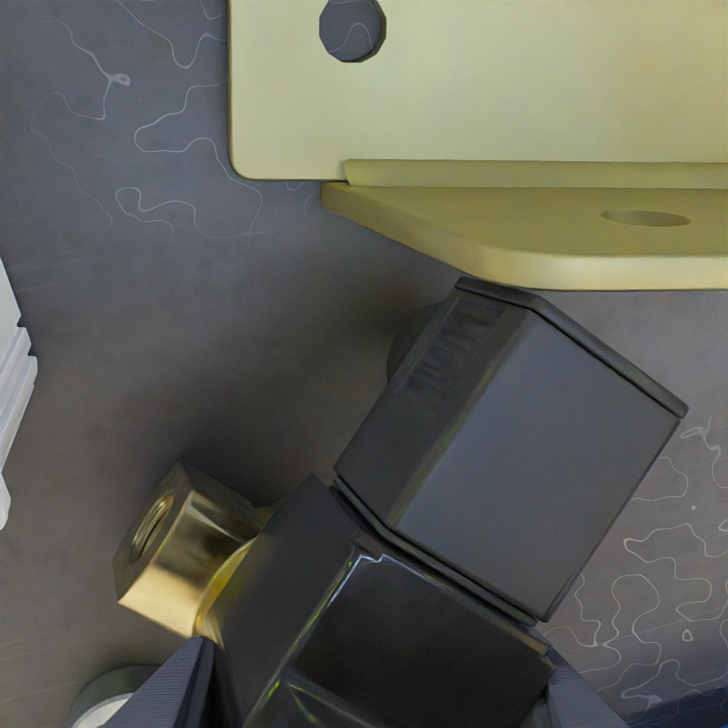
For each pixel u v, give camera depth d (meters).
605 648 0.227
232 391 0.195
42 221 0.179
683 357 0.208
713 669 0.234
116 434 0.194
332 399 0.198
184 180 0.181
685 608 0.227
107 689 0.203
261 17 0.170
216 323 0.190
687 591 0.226
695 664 0.233
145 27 0.172
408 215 0.155
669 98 0.185
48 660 0.206
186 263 0.185
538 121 0.182
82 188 0.178
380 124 0.178
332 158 0.179
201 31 0.173
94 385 0.190
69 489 0.196
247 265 0.187
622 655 0.229
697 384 0.210
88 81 0.173
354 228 0.188
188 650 0.148
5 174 0.176
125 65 0.173
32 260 0.181
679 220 0.161
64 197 0.178
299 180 0.179
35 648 0.205
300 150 0.177
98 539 0.200
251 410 0.196
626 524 0.218
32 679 0.207
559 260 0.133
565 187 0.183
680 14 0.180
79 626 0.205
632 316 0.203
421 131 0.180
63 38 0.170
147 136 0.177
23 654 0.205
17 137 0.174
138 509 0.199
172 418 0.194
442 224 0.148
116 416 0.192
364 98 0.176
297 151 0.177
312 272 0.190
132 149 0.178
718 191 0.184
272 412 0.197
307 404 0.198
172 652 0.210
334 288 0.191
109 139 0.177
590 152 0.186
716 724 0.239
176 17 0.172
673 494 0.218
